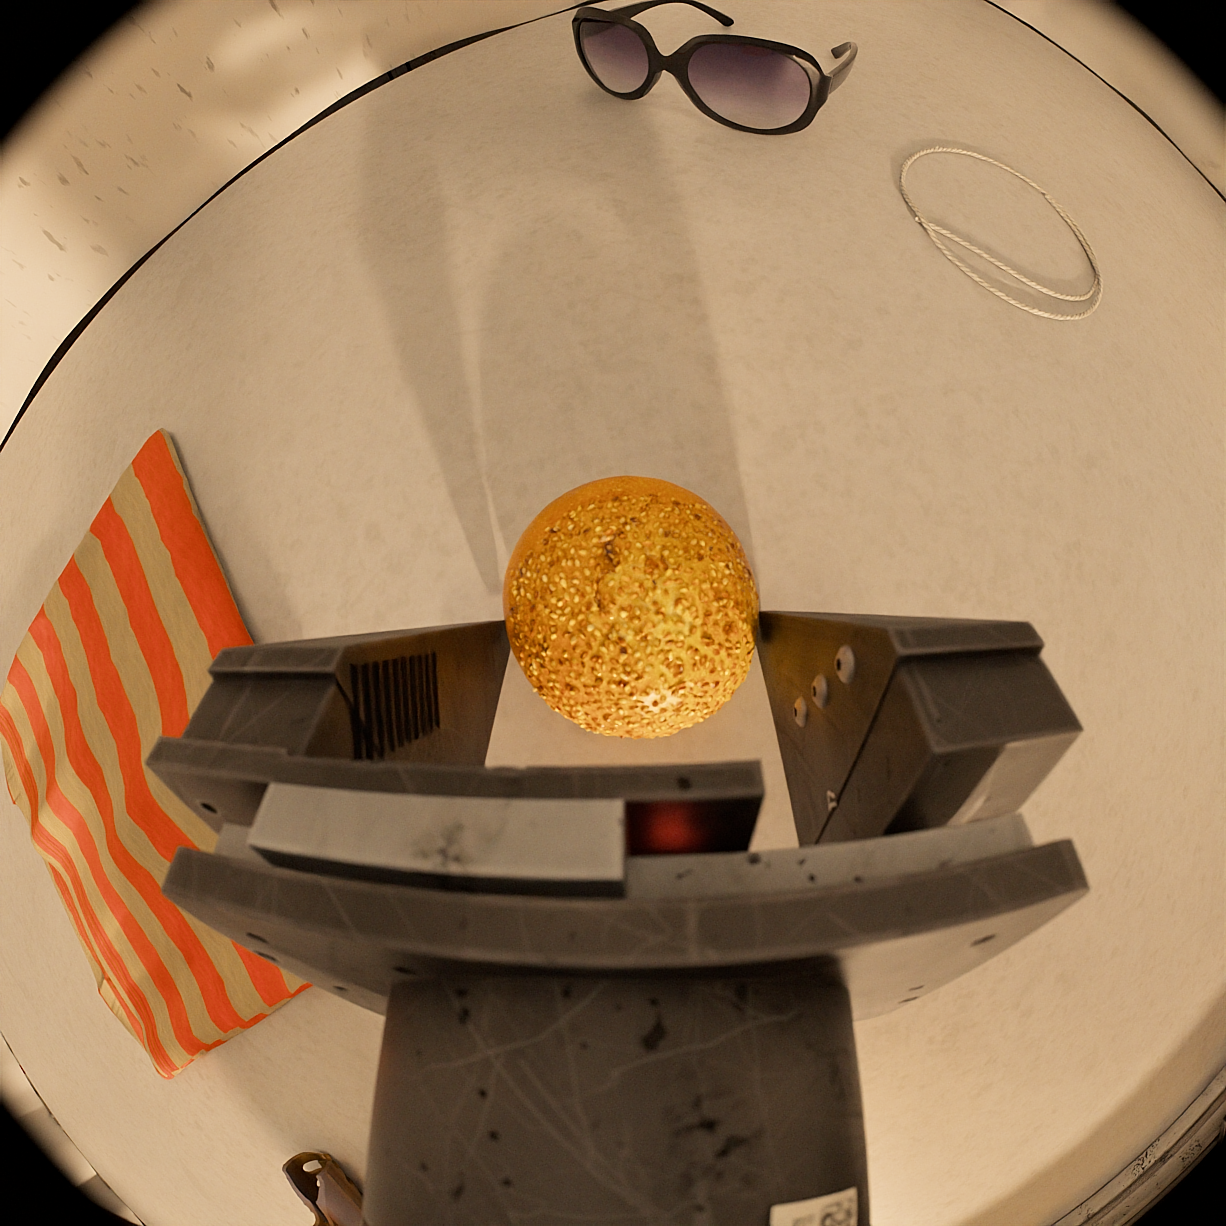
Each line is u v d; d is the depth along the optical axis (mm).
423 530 177
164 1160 149
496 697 147
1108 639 156
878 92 193
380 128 211
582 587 135
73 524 197
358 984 58
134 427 199
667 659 133
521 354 183
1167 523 158
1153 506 159
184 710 156
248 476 187
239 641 166
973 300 174
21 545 202
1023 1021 141
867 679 75
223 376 195
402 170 203
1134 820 146
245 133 197
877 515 167
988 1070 139
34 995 169
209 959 157
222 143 192
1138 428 163
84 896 166
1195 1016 124
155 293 212
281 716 64
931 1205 128
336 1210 122
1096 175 180
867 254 179
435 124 207
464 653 123
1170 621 154
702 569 135
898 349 173
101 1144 150
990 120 188
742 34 206
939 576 164
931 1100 140
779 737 132
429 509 178
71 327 220
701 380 177
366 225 199
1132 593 157
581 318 183
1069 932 144
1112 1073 128
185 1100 157
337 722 68
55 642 180
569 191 192
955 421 169
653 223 186
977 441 168
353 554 179
